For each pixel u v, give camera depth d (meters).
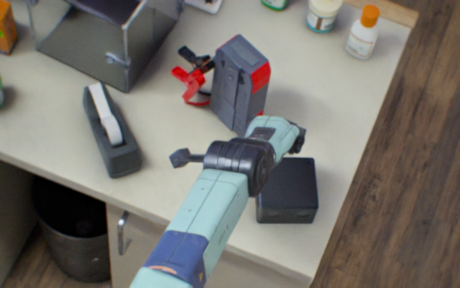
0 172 2.146
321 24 1.804
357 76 1.795
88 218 2.585
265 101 1.645
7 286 2.476
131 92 1.726
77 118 1.689
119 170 1.618
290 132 1.433
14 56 1.735
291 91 1.764
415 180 2.754
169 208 1.627
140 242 1.813
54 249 2.352
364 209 2.693
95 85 1.647
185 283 1.085
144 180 1.647
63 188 2.445
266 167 1.309
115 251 1.900
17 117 1.677
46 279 2.496
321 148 1.714
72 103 1.702
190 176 1.660
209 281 1.847
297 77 1.780
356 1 1.878
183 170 1.664
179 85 1.744
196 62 1.605
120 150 1.599
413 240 2.664
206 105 1.730
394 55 1.827
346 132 1.735
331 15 1.777
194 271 1.109
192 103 1.722
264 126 1.436
